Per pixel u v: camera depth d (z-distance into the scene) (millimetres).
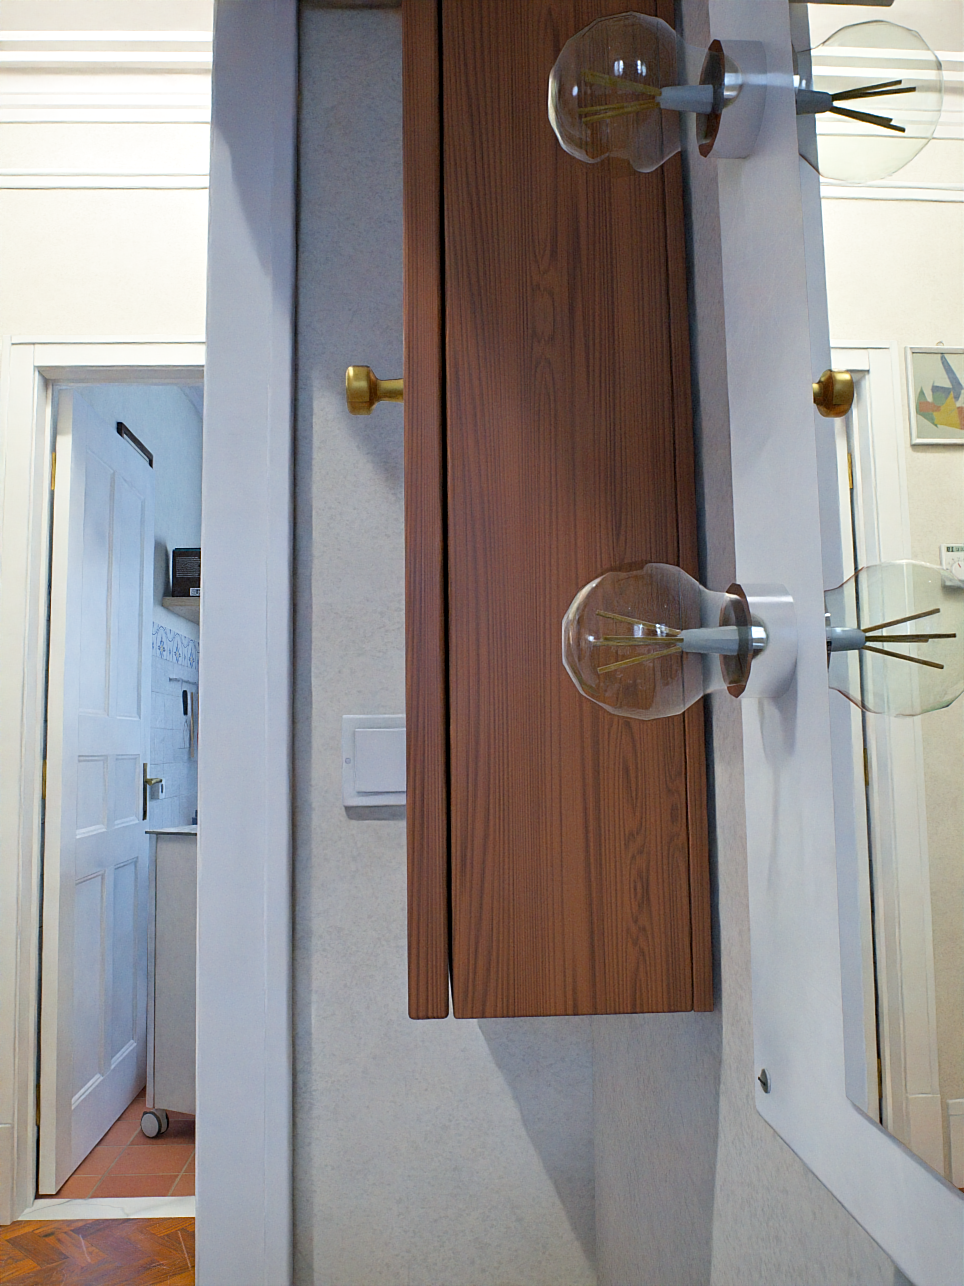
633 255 536
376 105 988
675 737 511
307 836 912
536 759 506
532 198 537
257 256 949
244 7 975
